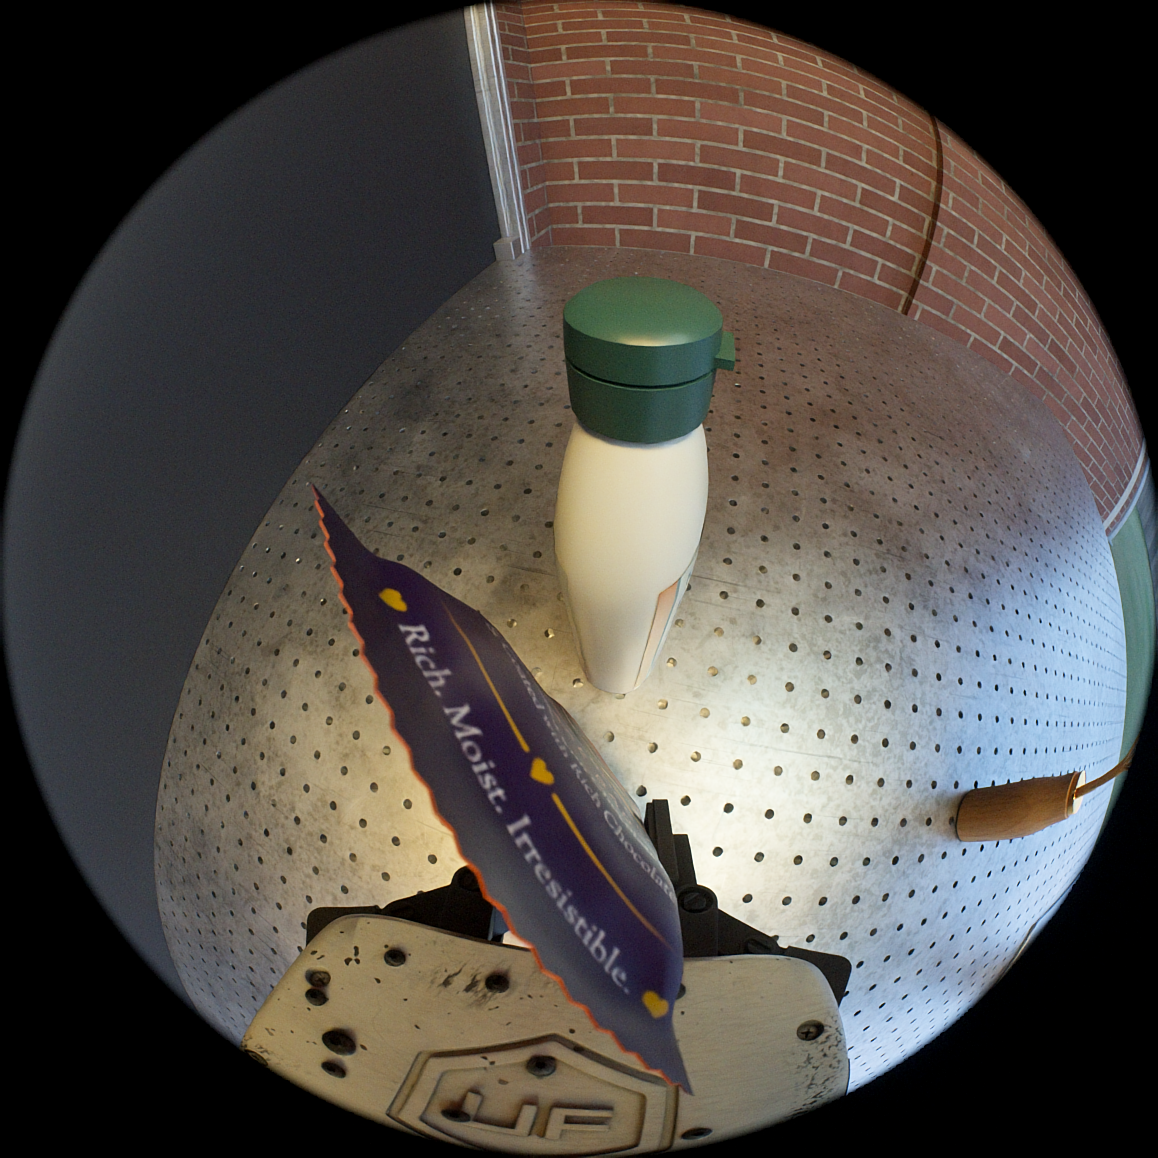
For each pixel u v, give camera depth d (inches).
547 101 18.53
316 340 12.03
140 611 7.32
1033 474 11.05
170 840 6.43
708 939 2.47
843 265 26.57
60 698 3.32
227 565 10.91
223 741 8.35
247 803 7.51
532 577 10.19
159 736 7.85
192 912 5.13
